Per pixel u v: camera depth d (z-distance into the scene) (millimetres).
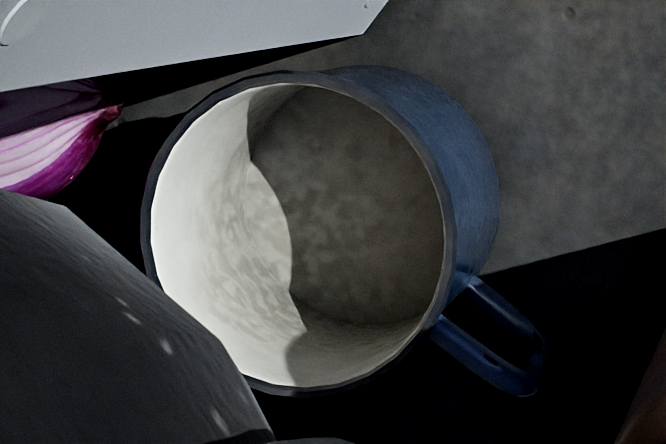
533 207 509
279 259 529
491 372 445
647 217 499
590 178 503
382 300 521
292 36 439
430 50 511
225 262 503
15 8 266
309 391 451
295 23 432
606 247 504
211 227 500
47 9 279
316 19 449
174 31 349
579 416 514
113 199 548
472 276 496
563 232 507
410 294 519
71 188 551
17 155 499
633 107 496
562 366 513
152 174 455
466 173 468
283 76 440
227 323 480
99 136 512
